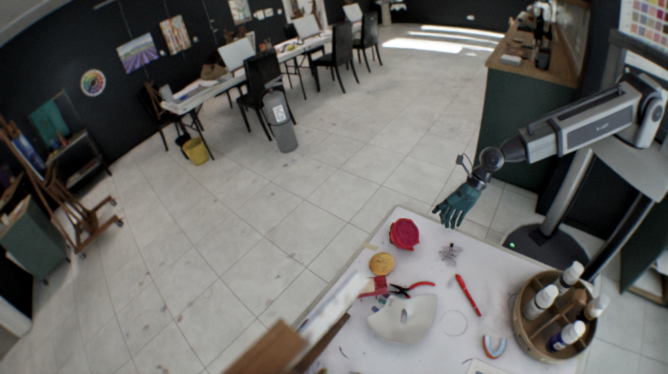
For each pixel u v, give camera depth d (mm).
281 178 2360
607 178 1037
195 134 3533
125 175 3077
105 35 2770
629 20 555
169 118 2964
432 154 2243
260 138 3020
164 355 1215
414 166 2165
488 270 649
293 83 4329
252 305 1454
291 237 1823
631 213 593
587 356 751
